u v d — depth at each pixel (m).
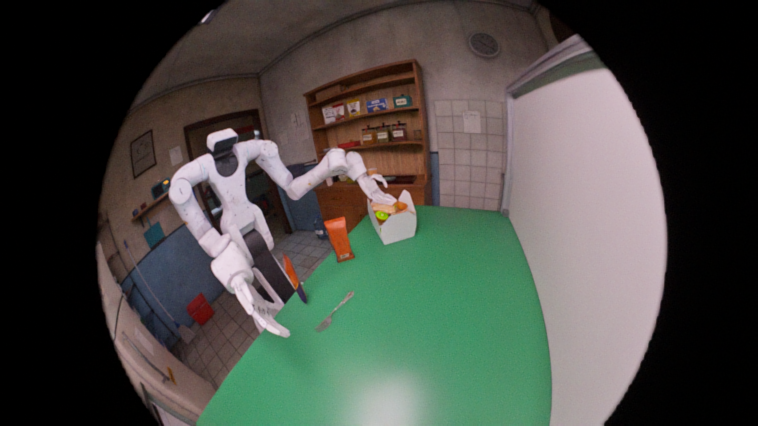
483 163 1.386
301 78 1.465
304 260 2.151
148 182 0.699
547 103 0.299
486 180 1.456
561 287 0.320
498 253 0.664
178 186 0.349
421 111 1.173
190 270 1.342
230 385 0.308
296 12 0.571
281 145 2.121
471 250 0.710
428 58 1.020
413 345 0.424
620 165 0.094
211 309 1.420
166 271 1.032
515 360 0.316
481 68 0.905
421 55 1.020
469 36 0.740
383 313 0.526
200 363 0.901
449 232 0.847
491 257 0.652
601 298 0.157
